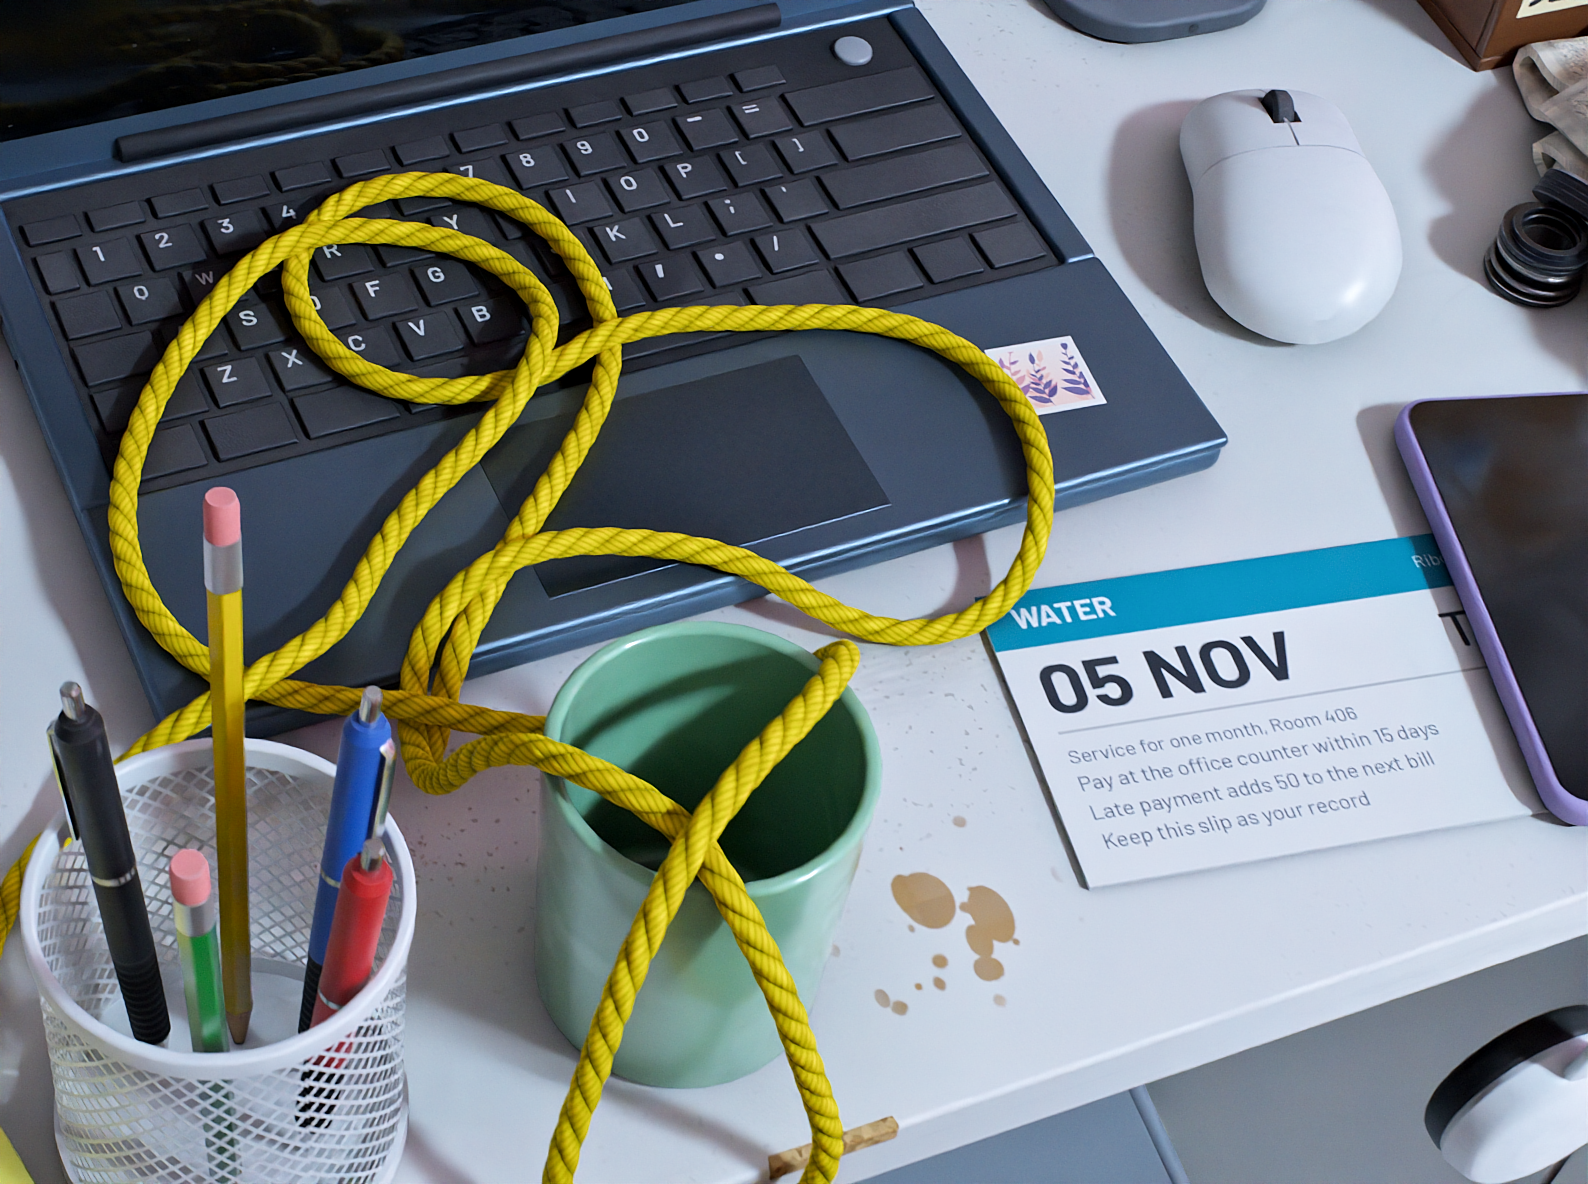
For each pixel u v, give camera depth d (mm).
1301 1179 1284
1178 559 805
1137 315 843
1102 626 783
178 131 838
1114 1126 1004
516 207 835
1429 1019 1145
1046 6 960
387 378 783
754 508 777
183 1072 561
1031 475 787
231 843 617
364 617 737
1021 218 869
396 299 814
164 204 828
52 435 766
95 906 692
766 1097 679
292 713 722
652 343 814
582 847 612
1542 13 952
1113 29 944
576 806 675
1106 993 709
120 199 830
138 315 799
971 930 716
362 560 740
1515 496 819
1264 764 759
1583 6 958
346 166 847
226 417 778
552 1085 675
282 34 839
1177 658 779
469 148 859
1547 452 832
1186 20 948
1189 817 744
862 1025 695
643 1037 658
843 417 803
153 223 825
